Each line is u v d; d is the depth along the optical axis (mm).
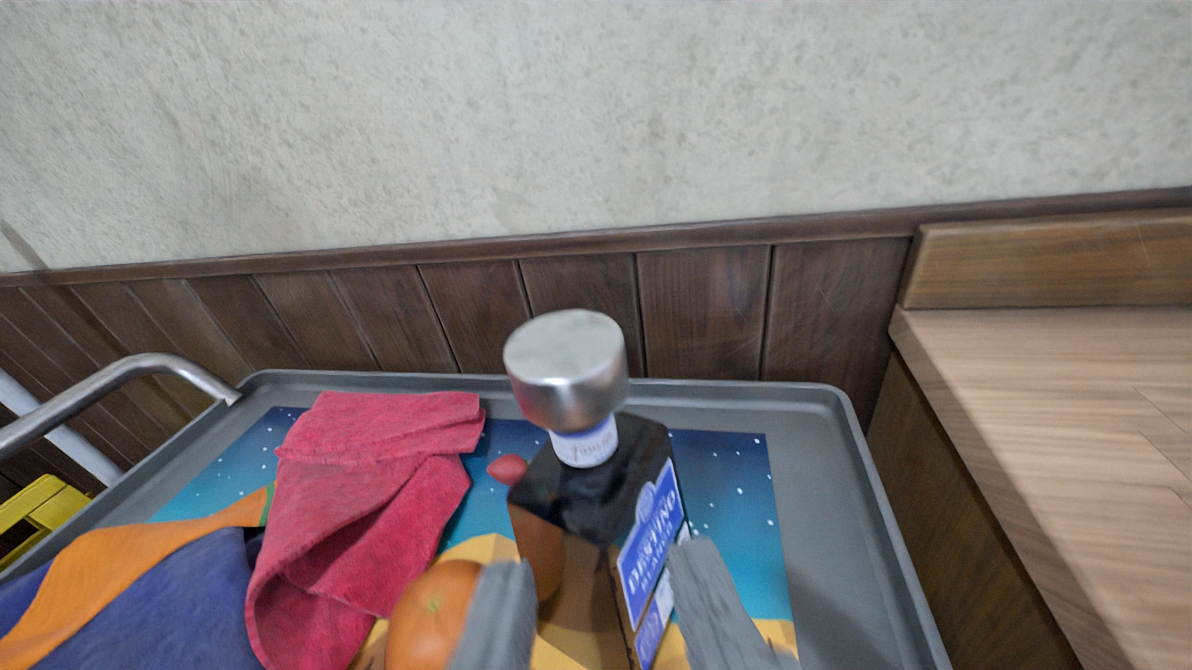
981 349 266
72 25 346
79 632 240
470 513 303
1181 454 194
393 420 363
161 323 558
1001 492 207
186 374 431
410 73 310
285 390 471
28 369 723
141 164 413
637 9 259
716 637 74
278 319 502
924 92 252
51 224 494
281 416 432
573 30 272
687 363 405
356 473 320
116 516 357
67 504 753
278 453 327
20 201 483
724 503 278
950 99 251
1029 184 266
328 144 357
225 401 443
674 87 278
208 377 440
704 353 394
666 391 357
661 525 191
